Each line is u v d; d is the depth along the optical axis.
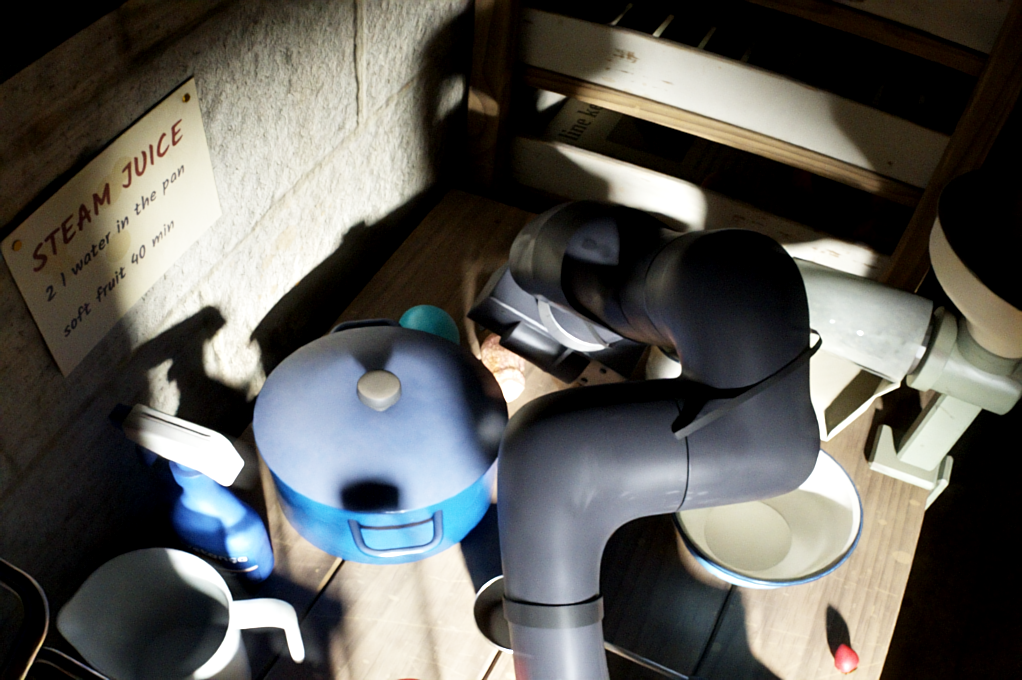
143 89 0.606
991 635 1.674
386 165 1.042
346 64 0.855
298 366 0.836
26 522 0.677
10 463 0.633
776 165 1.310
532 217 1.168
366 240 1.081
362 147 0.967
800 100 0.988
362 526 0.782
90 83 0.553
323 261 1.000
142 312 0.725
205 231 0.762
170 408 0.826
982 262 0.792
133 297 0.695
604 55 1.046
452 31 1.040
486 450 0.796
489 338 0.984
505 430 0.515
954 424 0.875
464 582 0.845
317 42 0.789
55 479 0.695
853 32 0.893
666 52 1.010
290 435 0.785
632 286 0.575
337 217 0.985
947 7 0.829
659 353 0.951
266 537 0.793
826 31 1.208
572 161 1.187
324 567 0.843
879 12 0.867
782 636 0.827
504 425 0.816
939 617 1.699
